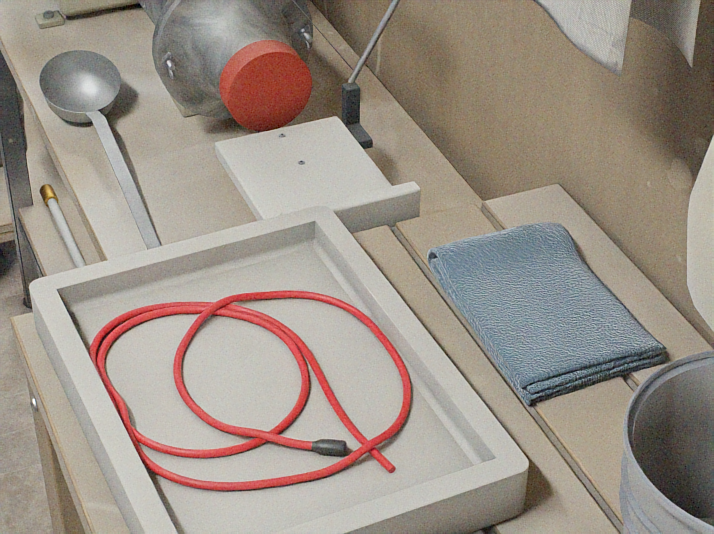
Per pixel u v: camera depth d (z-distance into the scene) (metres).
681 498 1.154
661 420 1.091
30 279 2.627
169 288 1.403
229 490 1.196
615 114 1.464
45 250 2.437
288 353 1.330
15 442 2.393
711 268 0.894
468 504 1.172
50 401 1.320
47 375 1.347
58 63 1.906
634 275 1.469
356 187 1.620
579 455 1.270
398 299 1.349
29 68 2.014
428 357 1.285
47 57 2.038
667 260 1.437
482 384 1.341
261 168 1.648
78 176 1.808
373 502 1.150
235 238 1.421
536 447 1.277
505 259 1.446
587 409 1.315
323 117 1.917
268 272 1.424
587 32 1.066
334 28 2.154
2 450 2.378
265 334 1.351
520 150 1.681
